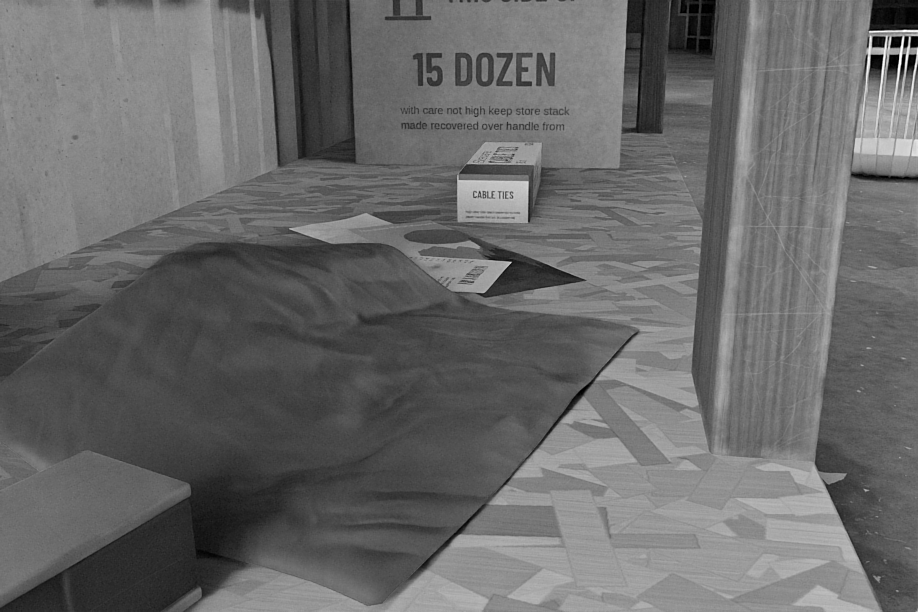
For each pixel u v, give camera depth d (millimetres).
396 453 322
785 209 301
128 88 768
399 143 1046
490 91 1012
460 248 642
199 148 913
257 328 377
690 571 260
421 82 1020
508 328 453
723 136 333
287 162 1146
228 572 261
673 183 916
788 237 303
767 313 312
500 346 422
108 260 621
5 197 623
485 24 991
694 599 247
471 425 341
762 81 290
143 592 227
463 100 1019
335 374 379
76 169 697
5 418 310
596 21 972
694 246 649
